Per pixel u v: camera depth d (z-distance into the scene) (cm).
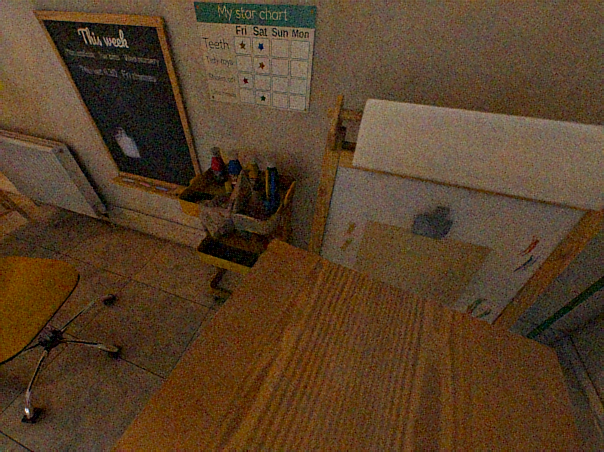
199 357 35.9
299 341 37.8
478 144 44.3
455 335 38.9
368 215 66.3
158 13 87.2
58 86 125.5
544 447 29.3
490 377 34.6
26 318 91.3
